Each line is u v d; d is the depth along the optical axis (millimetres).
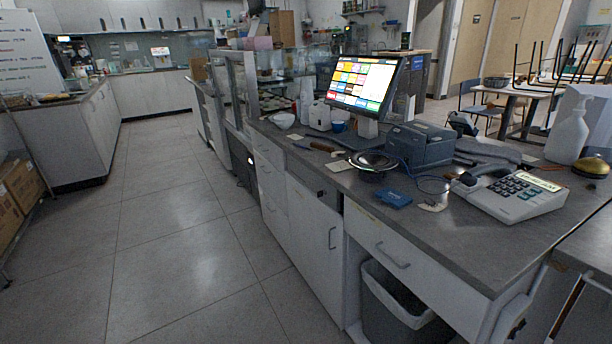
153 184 2883
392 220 710
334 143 1232
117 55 5483
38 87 2883
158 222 2262
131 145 4048
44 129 2535
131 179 3016
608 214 688
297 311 1467
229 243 1985
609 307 941
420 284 706
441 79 5506
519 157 966
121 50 5488
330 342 1310
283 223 1617
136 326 1433
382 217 743
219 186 2773
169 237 2080
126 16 5023
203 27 5702
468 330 607
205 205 2463
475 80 3357
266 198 1808
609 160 1176
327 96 1246
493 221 685
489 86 2941
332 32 5783
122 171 3221
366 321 1159
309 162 1059
